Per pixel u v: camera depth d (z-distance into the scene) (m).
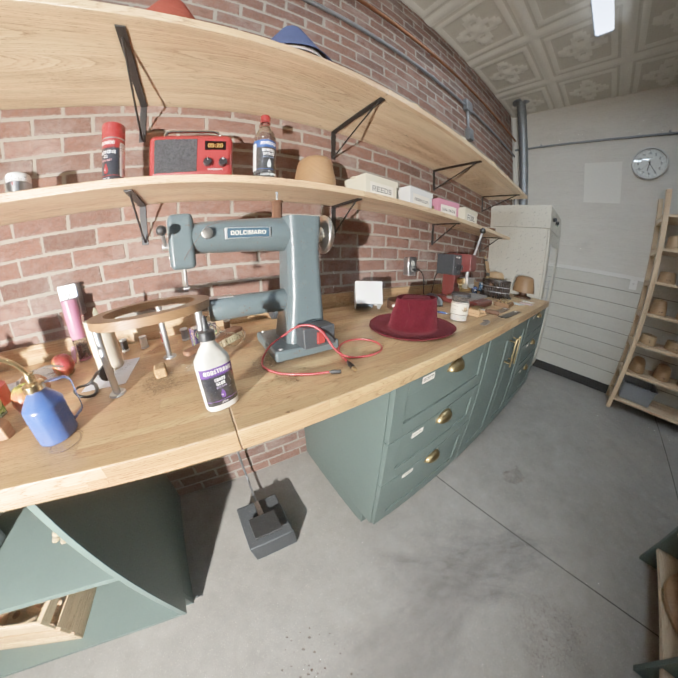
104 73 0.288
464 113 1.313
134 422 0.321
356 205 0.985
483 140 1.538
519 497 0.913
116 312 0.431
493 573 0.599
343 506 1.002
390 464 0.698
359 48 0.762
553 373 2.131
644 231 1.120
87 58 0.229
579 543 0.589
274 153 0.624
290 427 0.397
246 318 0.925
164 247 0.408
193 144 0.501
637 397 1.222
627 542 0.498
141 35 0.234
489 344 0.895
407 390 0.609
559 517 0.739
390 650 0.409
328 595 0.599
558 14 0.542
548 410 1.555
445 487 1.066
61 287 0.475
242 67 0.421
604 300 1.562
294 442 1.284
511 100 1.488
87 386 0.400
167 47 0.288
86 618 0.291
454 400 0.834
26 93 0.223
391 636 0.451
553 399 1.685
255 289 0.928
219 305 0.517
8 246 0.354
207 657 0.347
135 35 0.229
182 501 0.922
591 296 1.670
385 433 0.646
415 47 0.907
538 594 0.470
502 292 1.519
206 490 1.017
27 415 0.194
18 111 0.250
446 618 0.482
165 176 0.458
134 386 0.430
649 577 0.345
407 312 0.767
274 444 1.206
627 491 0.713
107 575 0.283
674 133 0.683
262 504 0.881
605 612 0.324
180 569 0.556
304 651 0.409
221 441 0.327
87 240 0.516
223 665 0.336
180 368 0.528
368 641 0.441
